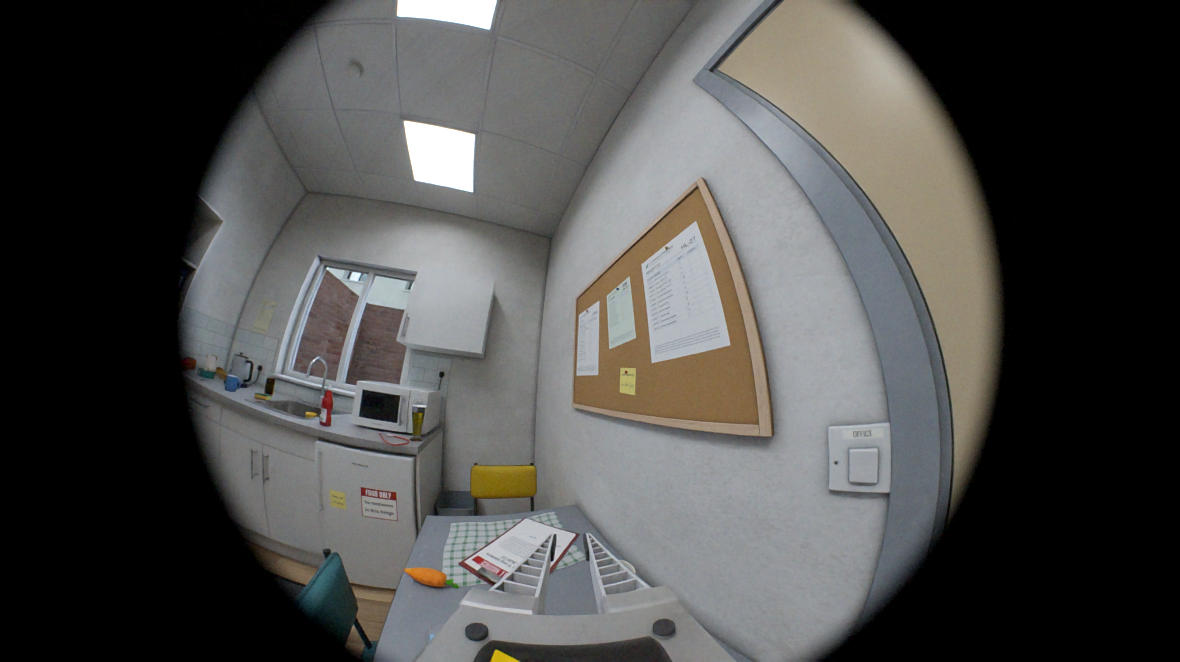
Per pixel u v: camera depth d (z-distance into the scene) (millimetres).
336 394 927
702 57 393
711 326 359
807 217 219
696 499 306
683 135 489
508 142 1185
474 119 985
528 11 449
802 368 215
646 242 591
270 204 625
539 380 1638
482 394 1474
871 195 130
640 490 442
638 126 758
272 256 763
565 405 1016
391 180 1268
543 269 2071
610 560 75
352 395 978
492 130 1083
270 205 629
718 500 268
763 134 262
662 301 494
